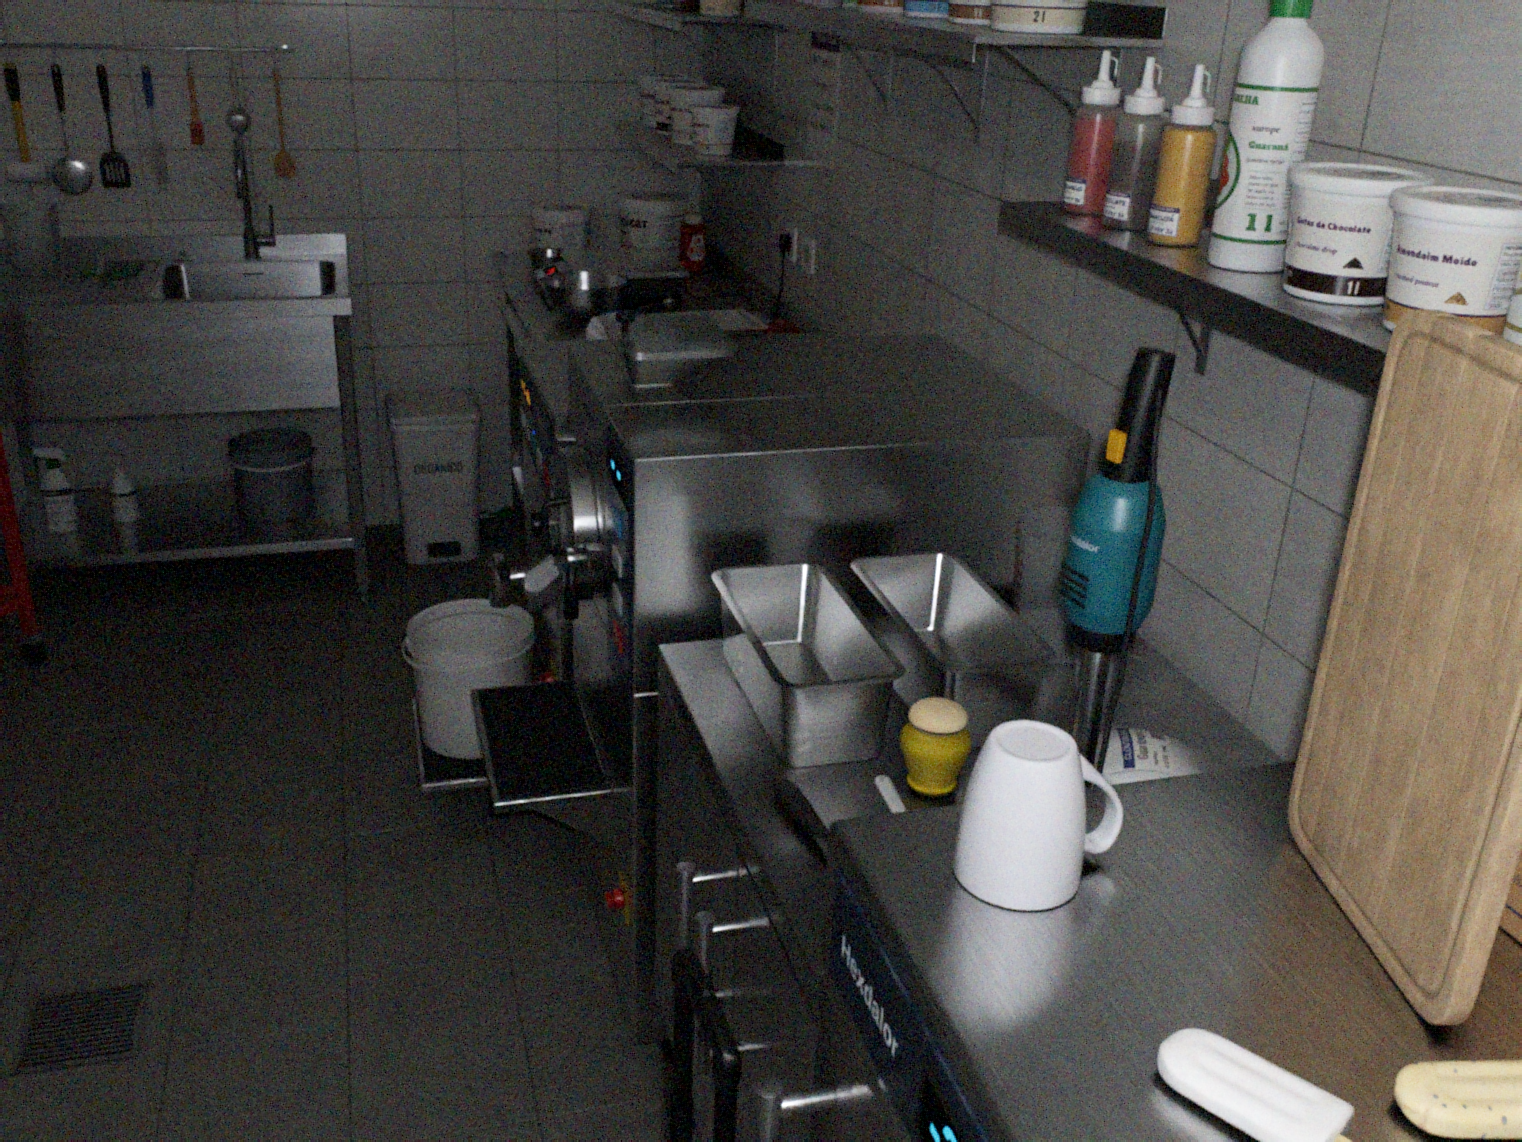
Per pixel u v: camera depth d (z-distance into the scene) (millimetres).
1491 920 772
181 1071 2398
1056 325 2279
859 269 3145
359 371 4443
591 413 2245
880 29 2165
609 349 2440
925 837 979
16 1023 2489
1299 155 1430
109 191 4050
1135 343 2052
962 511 2095
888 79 2884
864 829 985
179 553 3921
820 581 1944
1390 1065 790
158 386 3714
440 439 4220
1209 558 1912
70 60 3895
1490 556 759
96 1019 2502
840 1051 1011
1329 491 1662
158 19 3913
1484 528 764
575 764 2395
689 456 1944
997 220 2457
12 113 3908
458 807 3158
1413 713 834
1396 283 1230
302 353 3779
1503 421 748
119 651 3783
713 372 2330
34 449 3905
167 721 3457
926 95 2713
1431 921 814
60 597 4074
